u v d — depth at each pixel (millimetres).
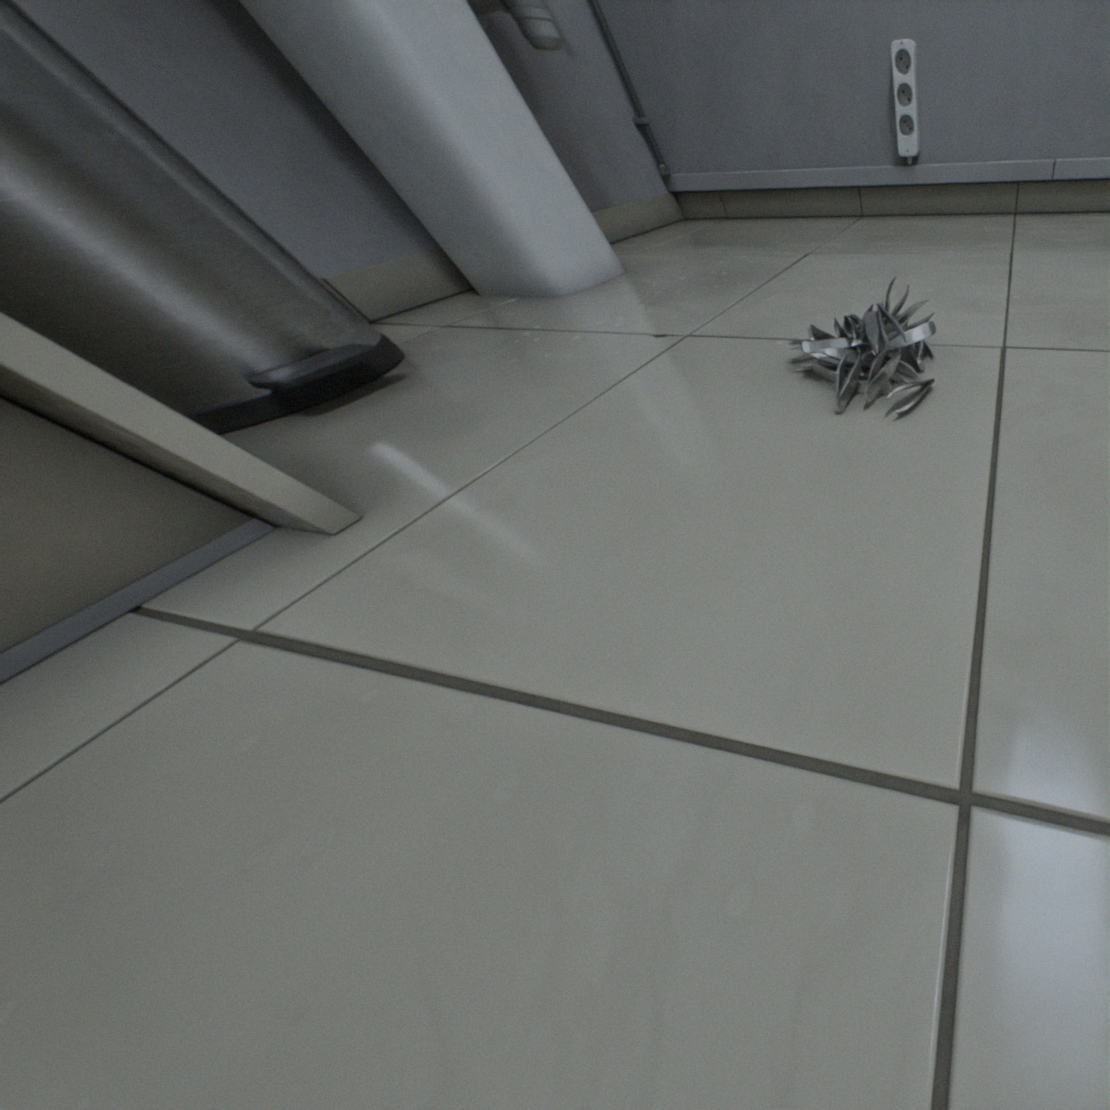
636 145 1045
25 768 186
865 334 424
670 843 156
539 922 142
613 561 260
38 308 315
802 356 463
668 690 198
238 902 149
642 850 155
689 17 898
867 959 132
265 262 405
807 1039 121
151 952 141
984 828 155
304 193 564
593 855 154
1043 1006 124
